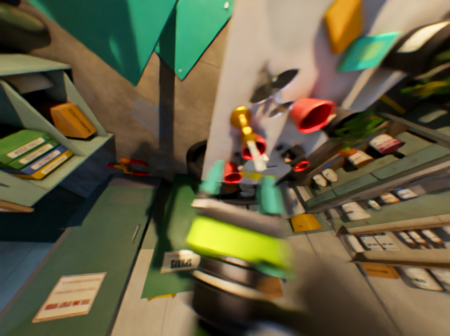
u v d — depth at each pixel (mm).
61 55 679
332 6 197
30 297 840
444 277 870
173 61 767
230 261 74
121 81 838
